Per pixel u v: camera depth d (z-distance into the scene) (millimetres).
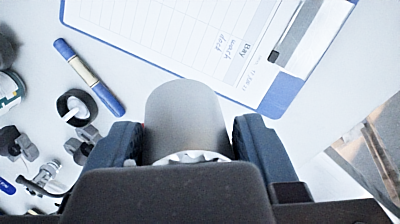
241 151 103
